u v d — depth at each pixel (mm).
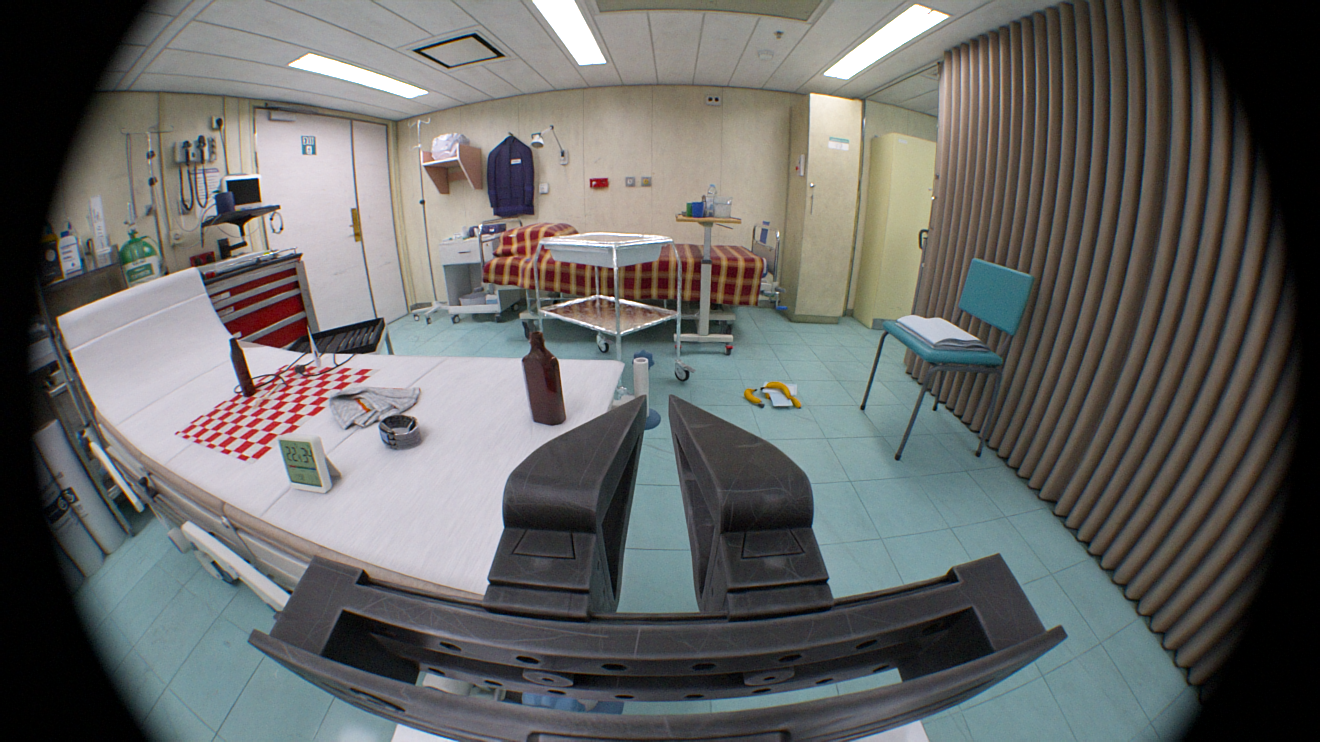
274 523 338
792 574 61
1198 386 459
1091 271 849
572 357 2404
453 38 1615
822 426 1673
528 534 68
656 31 1729
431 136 2899
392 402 619
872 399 1904
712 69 2353
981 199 1431
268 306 1441
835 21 1396
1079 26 568
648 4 1404
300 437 390
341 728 444
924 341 1325
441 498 436
